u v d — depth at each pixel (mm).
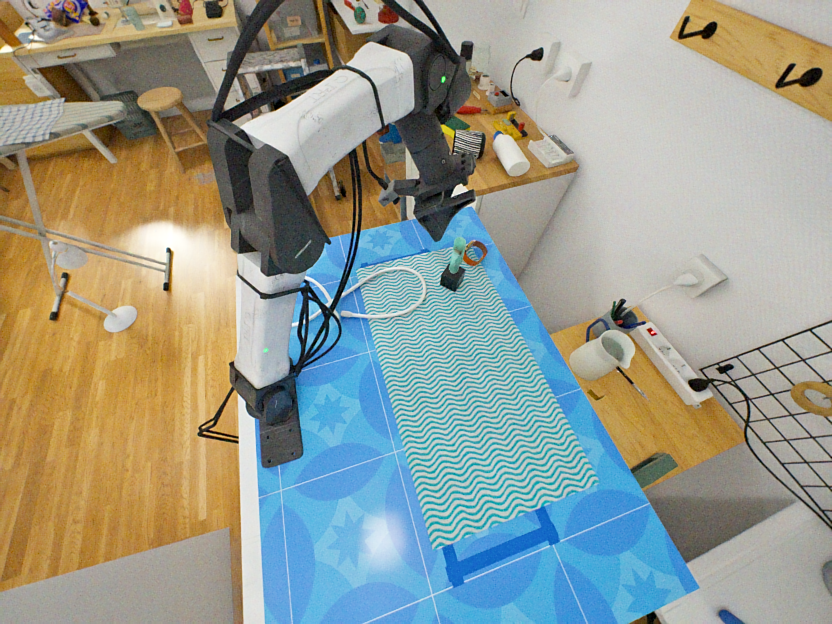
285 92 291
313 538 456
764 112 572
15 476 1282
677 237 787
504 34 1162
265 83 2789
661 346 849
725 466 843
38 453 1327
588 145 958
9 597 530
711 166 675
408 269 704
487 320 644
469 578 432
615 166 893
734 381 736
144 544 1165
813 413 601
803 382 605
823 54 479
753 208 628
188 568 936
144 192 2209
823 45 480
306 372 588
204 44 2009
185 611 877
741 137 613
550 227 1241
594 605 417
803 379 632
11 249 1933
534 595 423
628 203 888
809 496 656
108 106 1145
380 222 2046
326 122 270
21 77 1985
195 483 1270
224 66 2136
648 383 822
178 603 862
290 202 262
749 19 543
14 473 1288
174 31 1894
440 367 592
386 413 549
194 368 1526
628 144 837
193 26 1904
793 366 641
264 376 408
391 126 2322
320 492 486
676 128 717
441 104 401
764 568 610
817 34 488
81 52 1852
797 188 561
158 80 2523
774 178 586
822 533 639
